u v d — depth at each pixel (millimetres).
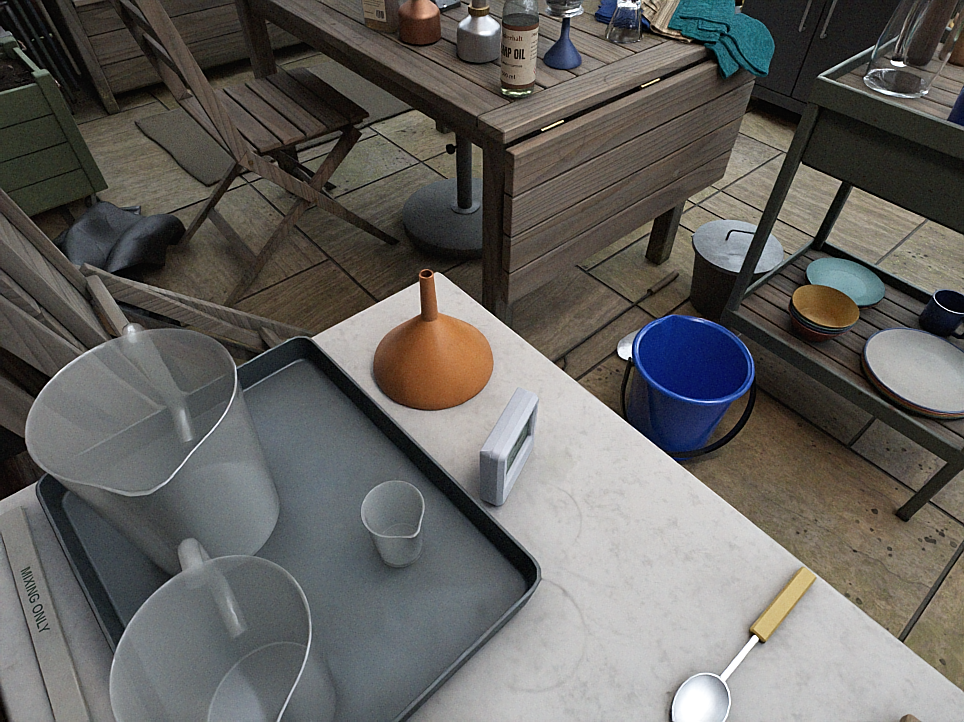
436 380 677
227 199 2269
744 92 1579
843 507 1433
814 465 1511
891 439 1566
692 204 2274
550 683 499
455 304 805
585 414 685
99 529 582
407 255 2055
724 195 2318
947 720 484
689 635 526
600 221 1468
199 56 2824
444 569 559
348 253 2059
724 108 1557
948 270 2028
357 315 790
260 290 1932
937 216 1068
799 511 1425
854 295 1550
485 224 1382
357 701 485
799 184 2375
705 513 604
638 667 508
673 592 551
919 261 2059
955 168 1013
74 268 1063
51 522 553
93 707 484
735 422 1597
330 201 1828
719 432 1575
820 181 2391
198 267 2002
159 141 2532
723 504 611
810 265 1613
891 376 1366
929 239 2143
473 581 552
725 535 588
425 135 2609
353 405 685
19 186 1991
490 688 496
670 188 1610
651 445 658
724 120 1593
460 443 657
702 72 1394
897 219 2223
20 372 764
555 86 1252
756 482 1477
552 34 1442
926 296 1553
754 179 2397
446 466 638
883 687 499
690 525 595
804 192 2337
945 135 990
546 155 1193
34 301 723
